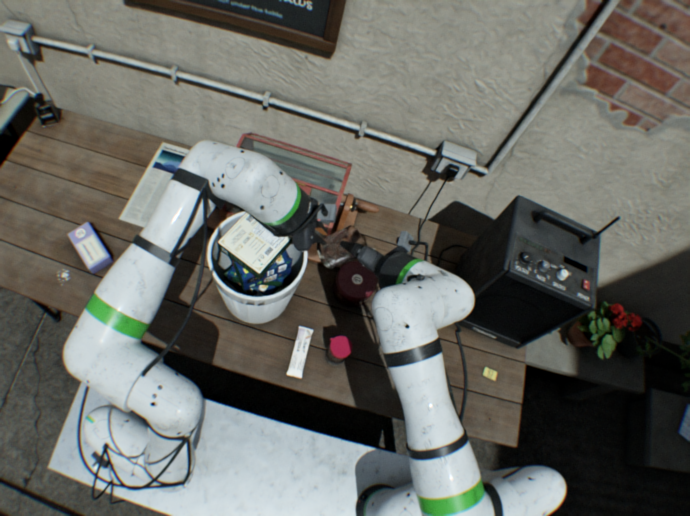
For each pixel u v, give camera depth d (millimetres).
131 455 1020
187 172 845
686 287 1677
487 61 1085
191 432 818
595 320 1678
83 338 764
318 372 1317
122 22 1229
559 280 1110
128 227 1400
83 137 1512
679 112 1029
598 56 978
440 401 767
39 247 1310
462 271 1450
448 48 1083
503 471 921
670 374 2396
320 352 1345
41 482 1604
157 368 796
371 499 1204
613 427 2185
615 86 1032
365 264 1002
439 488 731
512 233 1147
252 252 1072
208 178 829
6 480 1578
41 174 1418
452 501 724
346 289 1349
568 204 1462
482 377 1403
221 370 1972
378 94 1273
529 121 1182
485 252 1289
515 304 1226
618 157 1225
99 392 770
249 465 1287
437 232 1610
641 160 1207
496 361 1435
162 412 757
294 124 1466
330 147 1524
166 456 888
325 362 1334
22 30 1265
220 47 1248
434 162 1408
